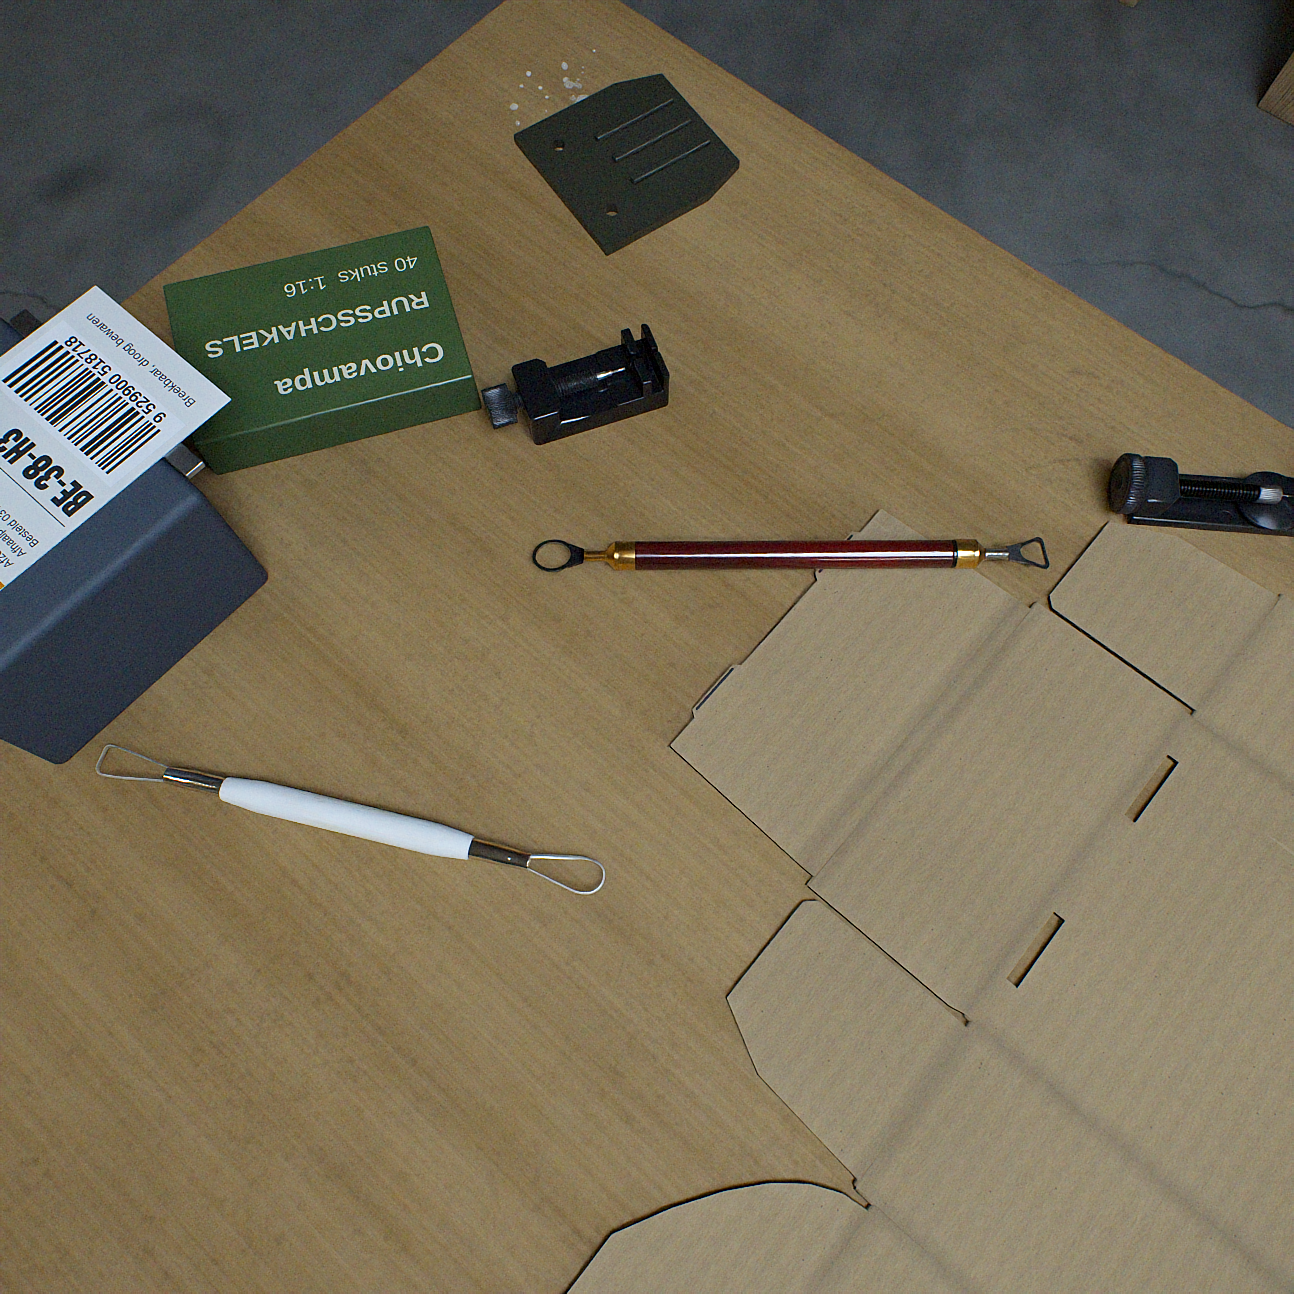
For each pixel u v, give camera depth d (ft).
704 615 1.452
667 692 1.412
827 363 1.597
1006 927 1.298
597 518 1.504
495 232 1.680
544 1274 1.176
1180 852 1.331
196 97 5.233
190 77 5.277
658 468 1.532
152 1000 1.274
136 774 1.370
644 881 1.325
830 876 1.319
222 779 1.339
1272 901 1.311
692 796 1.363
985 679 1.411
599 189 1.690
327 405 1.466
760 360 1.598
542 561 1.479
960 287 1.646
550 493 1.517
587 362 1.551
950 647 1.426
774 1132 1.226
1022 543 1.453
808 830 1.338
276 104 5.223
